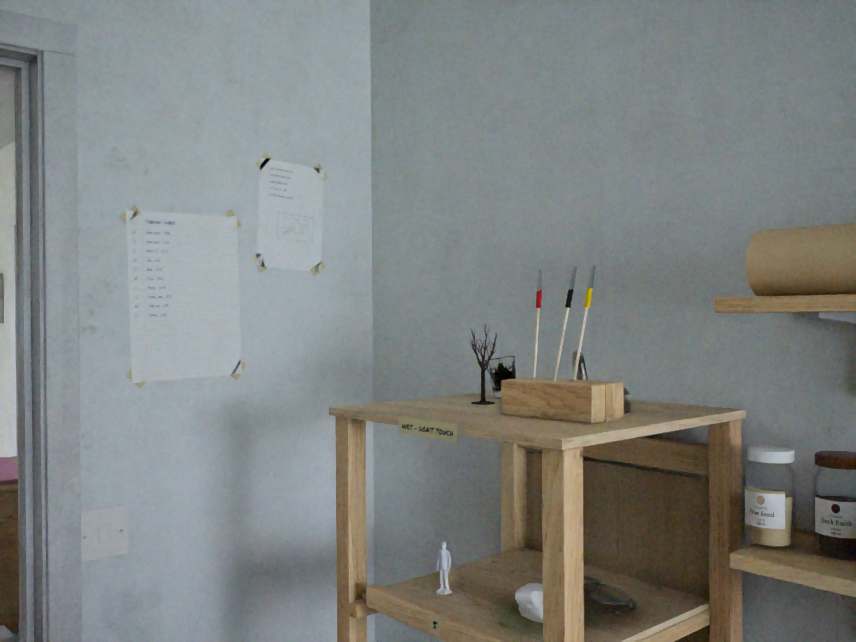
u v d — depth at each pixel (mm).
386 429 1728
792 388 1080
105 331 1389
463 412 1095
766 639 1110
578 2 1339
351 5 1726
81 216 1363
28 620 1350
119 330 1405
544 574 884
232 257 1544
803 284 913
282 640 1615
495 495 1490
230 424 1542
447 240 1581
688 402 1195
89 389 1371
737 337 1137
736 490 1098
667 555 1192
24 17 1292
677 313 1207
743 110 1128
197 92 1499
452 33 1565
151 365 1441
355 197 1732
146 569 1435
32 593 1354
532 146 1416
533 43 1412
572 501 871
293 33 1633
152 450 1443
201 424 1503
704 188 1173
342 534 1166
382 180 1731
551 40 1382
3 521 2176
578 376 1082
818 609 1057
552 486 875
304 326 1649
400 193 1687
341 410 1151
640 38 1251
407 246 1671
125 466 1411
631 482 1238
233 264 1545
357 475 1165
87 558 1360
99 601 1382
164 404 1457
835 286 892
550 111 1385
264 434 1589
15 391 3767
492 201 1489
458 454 1563
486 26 1497
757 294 965
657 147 1230
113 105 1398
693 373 1188
